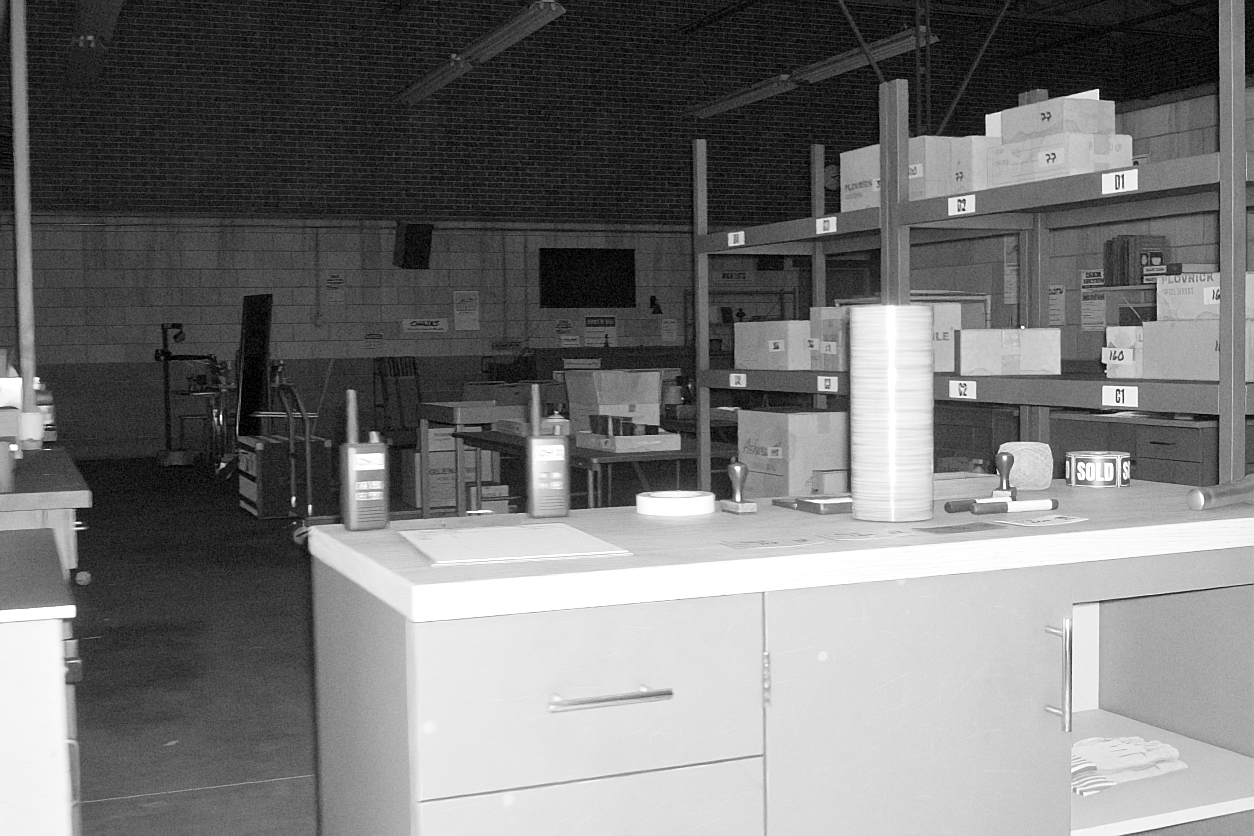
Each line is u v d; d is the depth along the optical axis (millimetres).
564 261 17885
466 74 17403
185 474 13628
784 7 18984
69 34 15687
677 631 1641
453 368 17499
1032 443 2357
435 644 1535
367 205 17018
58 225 15735
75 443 15500
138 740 4383
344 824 1890
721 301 18816
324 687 1977
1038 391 3444
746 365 5038
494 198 17602
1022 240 4210
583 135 18001
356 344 17040
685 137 18524
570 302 17938
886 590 1744
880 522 1951
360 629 1756
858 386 1963
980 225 4091
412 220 17006
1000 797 1823
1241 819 2242
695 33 18516
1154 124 8027
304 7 16639
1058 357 3818
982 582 1797
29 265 4714
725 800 1674
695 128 18578
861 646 1734
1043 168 3631
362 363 17077
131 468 14399
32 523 3186
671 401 8071
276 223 16628
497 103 17564
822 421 4858
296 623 6224
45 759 2109
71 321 15829
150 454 15768
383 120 17051
